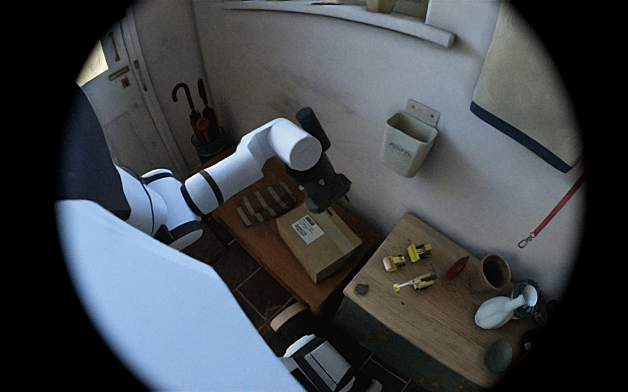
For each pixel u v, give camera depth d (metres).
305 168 0.420
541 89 0.257
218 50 1.036
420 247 0.697
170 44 0.997
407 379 0.913
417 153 0.547
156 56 0.975
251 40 0.833
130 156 1.169
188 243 0.360
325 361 0.489
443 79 0.475
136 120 1.085
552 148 0.294
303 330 0.913
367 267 0.654
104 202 0.110
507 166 0.473
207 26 0.971
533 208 0.464
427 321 0.545
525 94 0.285
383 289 0.610
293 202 1.057
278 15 0.668
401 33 0.474
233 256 1.359
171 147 1.364
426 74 0.497
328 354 0.523
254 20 0.750
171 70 1.097
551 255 0.465
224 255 1.358
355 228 0.992
